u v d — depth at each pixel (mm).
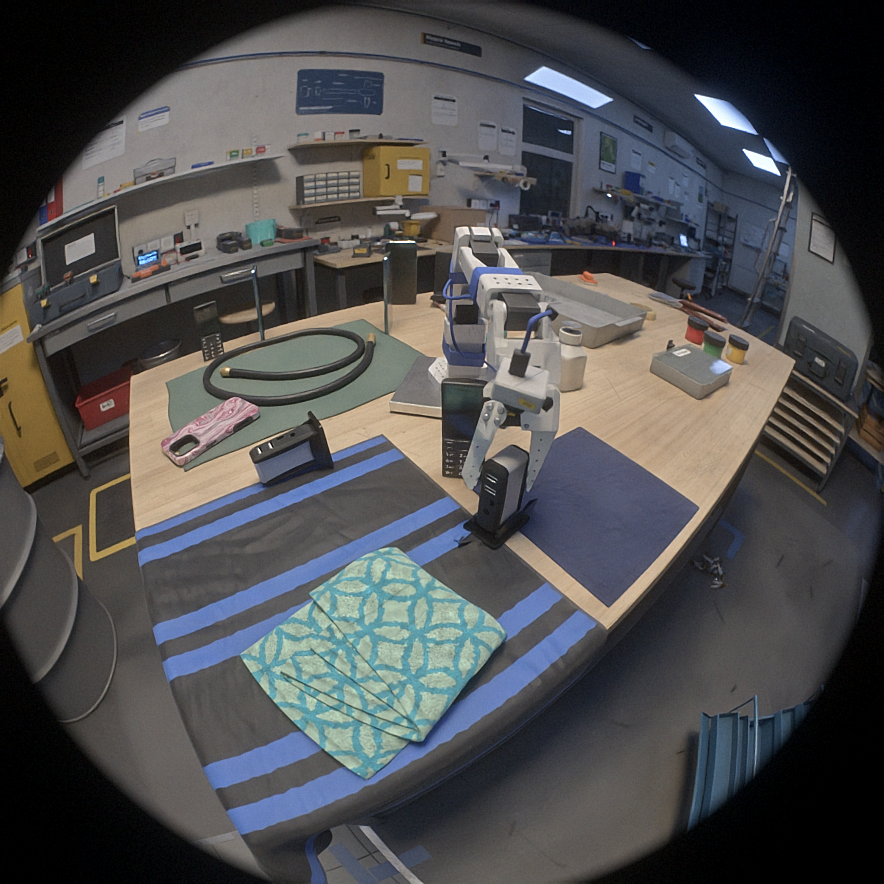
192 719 237
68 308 1290
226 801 185
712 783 571
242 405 594
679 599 1267
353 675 273
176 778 703
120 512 1544
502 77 2417
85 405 1663
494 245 426
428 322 916
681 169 4559
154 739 788
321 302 2825
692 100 2458
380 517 440
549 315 335
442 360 671
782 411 1873
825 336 1487
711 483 485
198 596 341
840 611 1017
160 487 463
